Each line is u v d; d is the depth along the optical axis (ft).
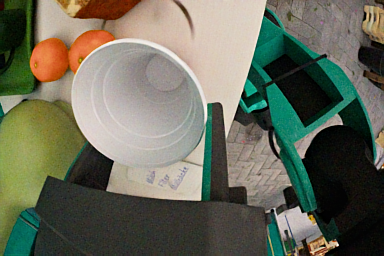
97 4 0.213
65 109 0.551
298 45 0.595
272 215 6.983
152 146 0.341
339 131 0.538
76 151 0.464
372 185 0.269
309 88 0.666
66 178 0.200
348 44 2.202
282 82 0.768
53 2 0.270
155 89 0.553
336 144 0.516
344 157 0.448
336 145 0.514
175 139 0.329
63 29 0.365
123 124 0.351
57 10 0.302
